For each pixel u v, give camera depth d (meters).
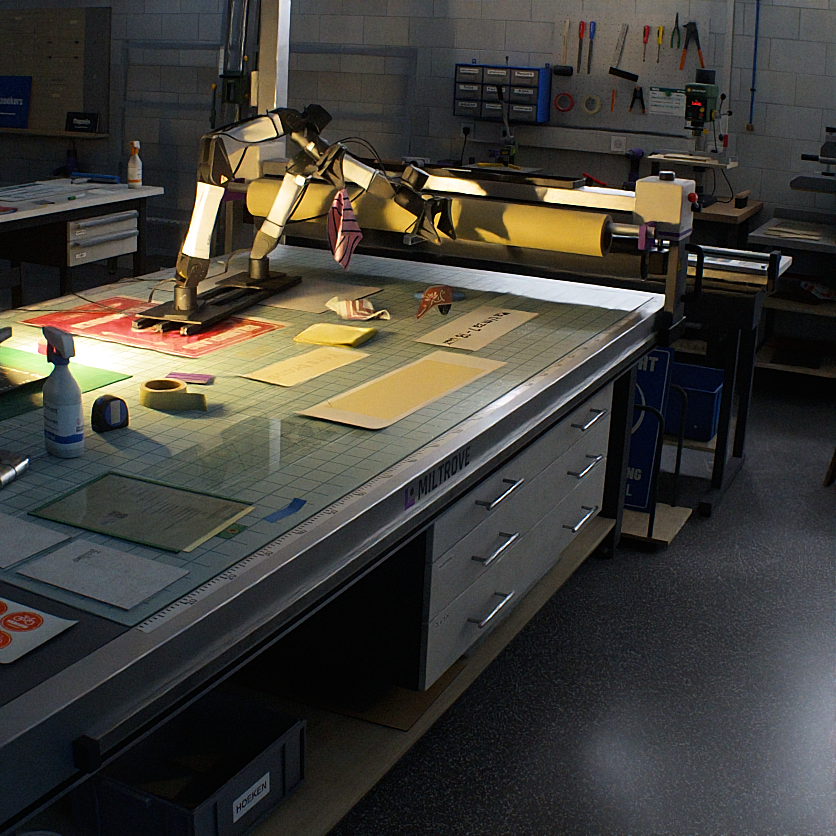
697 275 3.657
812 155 5.859
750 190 6.508
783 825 2.537
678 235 3.564
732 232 6.599
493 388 2.754
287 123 3.257
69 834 2.193
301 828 2.281
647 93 6.639
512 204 3.686
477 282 3.930
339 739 2.616
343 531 1.958
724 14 6.377
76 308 3.350
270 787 2.304
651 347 3.628
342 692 2.810
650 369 4.311
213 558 1.801
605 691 3.157
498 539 2.841
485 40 7.028
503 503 2.846
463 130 7.108
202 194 3.185
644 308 3.650
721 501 4.562
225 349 2.991
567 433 3.210
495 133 7.059
